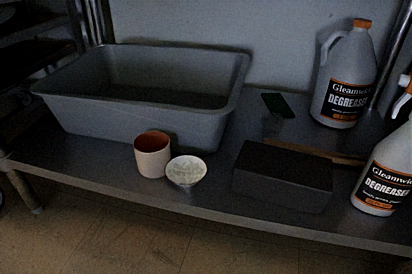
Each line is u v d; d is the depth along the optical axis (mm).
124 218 776
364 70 624
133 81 927
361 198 487
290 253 690
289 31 848
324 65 684
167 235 734
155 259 673
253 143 560
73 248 687
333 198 532
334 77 662
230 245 712
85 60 791
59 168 593
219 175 586
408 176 415
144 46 854
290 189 479
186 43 967
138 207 812
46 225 741
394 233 460
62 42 1003
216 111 520
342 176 584
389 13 733
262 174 486
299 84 952
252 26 870
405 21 659
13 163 619
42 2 1000
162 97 866
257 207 515
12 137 1093
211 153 630
